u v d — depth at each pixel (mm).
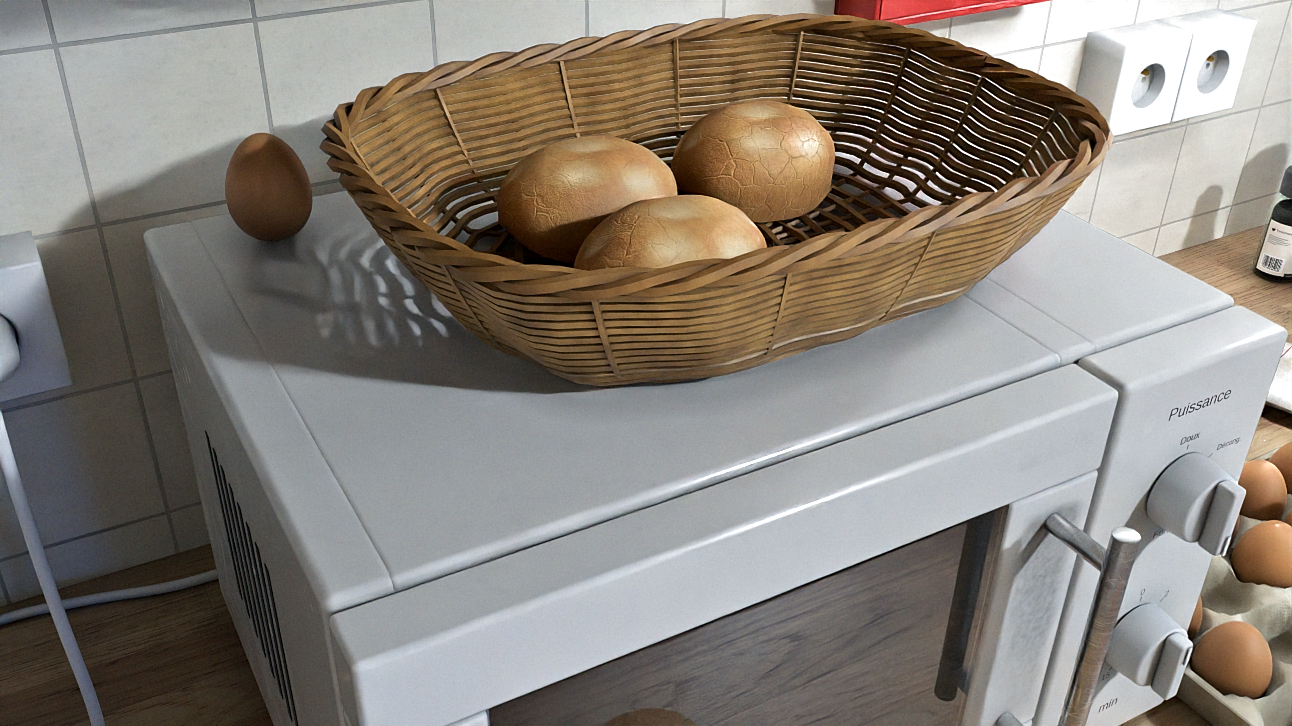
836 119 731
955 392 534
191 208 733
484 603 420
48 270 710
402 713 415
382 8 733
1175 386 559
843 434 509
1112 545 523
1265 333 583
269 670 636
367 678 399
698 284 456
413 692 413
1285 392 989
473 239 633
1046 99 631
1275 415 1004
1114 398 539
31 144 673
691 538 451
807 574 489
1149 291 612
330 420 507
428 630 409
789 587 488
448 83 642
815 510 472
